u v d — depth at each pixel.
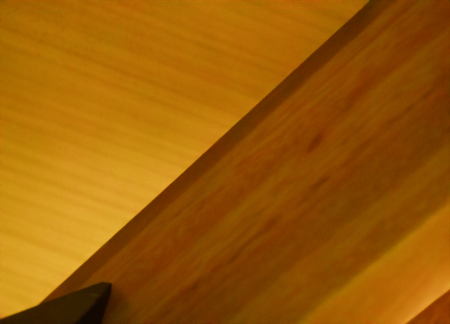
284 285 0.089
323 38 0.319
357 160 0.094
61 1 0.318
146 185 0.302
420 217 0.080
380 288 0.083
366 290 0.082
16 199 0.299
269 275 0.093
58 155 0.303
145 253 0.119
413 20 0.105
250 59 0.316
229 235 0.105
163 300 0.106
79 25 0.316
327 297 0.083
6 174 0.301
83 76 0.311
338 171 0.096
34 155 0.303
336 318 0.084
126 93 0.310
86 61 0.312
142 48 0.315
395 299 0.084
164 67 0.313
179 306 0.103
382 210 0.085
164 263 0.113
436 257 0.082
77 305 0.106
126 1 0.319
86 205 0.299
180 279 0.107
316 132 0.105
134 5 0.319
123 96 0.310
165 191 0.128
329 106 0.107
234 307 0.094
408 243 0.080
